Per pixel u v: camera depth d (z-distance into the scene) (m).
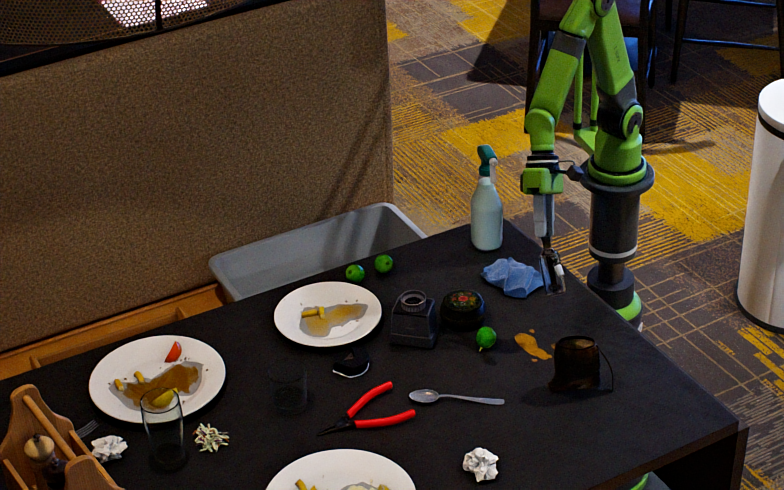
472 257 3.195
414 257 3.204
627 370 2.834
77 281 3.440
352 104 3.586
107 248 3.437
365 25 3.496
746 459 3.667
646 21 4.866
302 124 3.539
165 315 3.490
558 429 2.694
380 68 3.577
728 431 2.690
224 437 2.692
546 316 2.998
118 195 3.377
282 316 3.002
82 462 2.322
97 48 3.224
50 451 2.480
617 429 2.686
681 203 4.736
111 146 3.302
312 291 3.076
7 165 3.189
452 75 5.590
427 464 2.627
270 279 3.623
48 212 3.303
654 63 5.372
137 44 3.238
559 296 3.057
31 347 3.473
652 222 4.644
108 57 3.203
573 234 4.602
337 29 3.462
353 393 2.809
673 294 4.302
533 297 3.057
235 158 3.490
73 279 3.431
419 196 4.834
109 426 2.748
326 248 3.670
